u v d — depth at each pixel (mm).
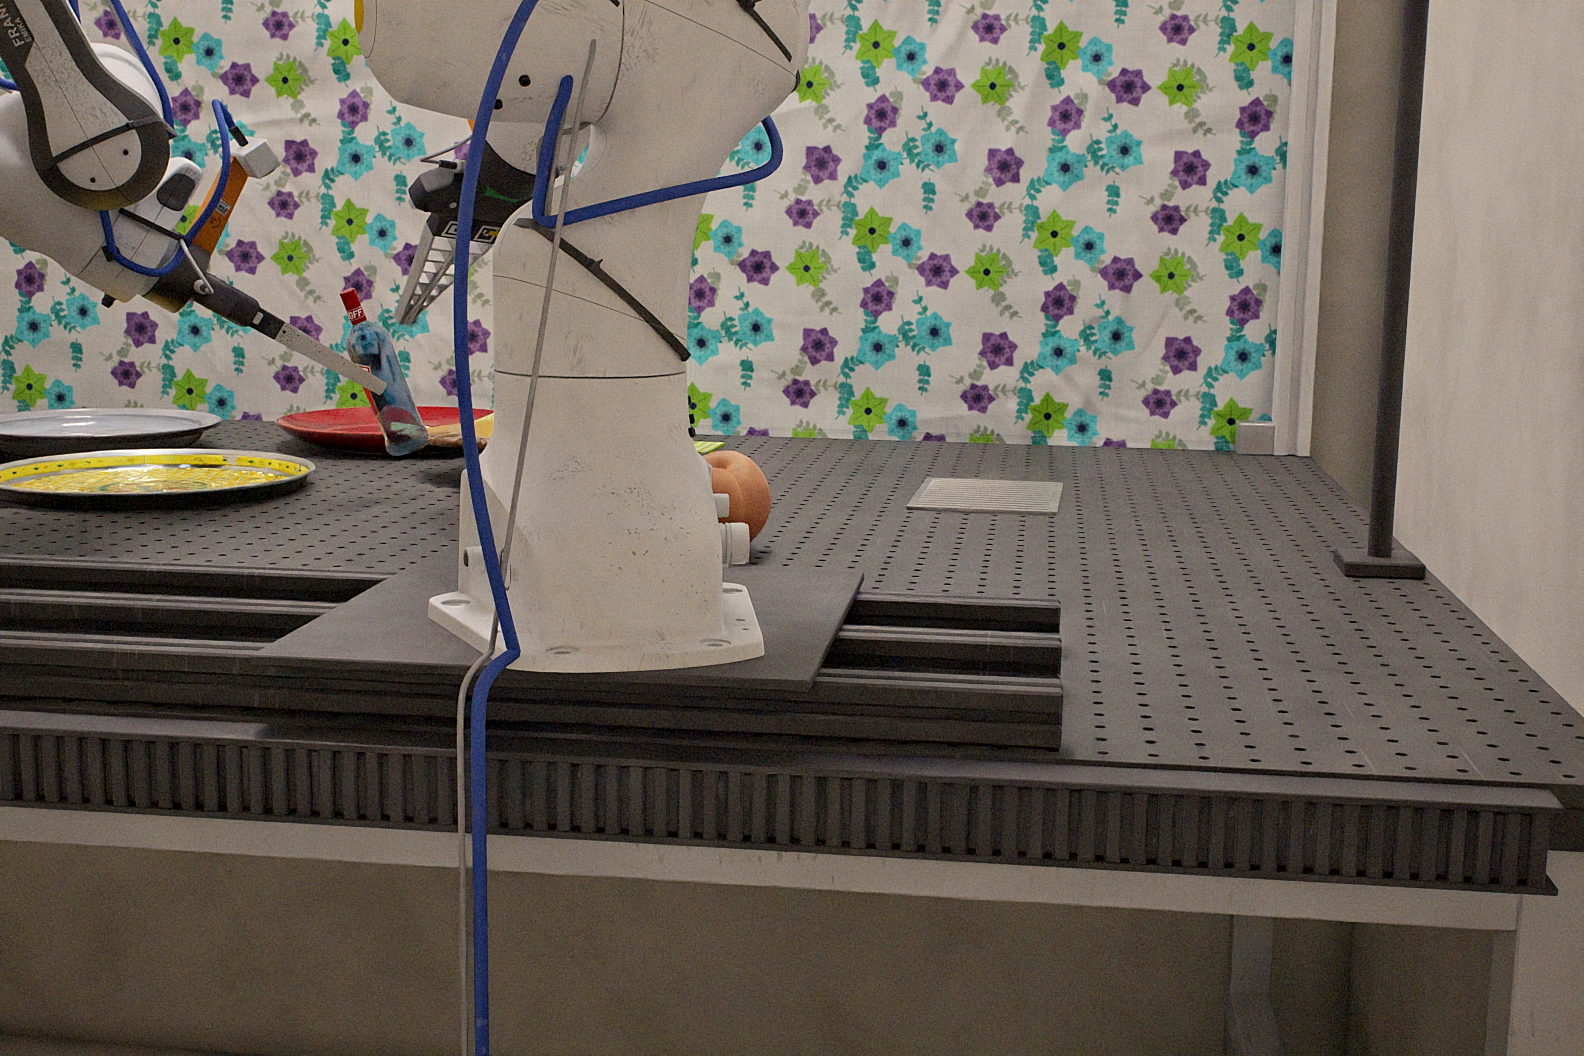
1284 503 1813
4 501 1702
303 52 2269
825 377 2253
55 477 1846
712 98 1047
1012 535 1611
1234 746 986
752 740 983
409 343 2311
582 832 968
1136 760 958
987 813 940
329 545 1515
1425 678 1137
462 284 916
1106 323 2202
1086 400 2219
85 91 1429
